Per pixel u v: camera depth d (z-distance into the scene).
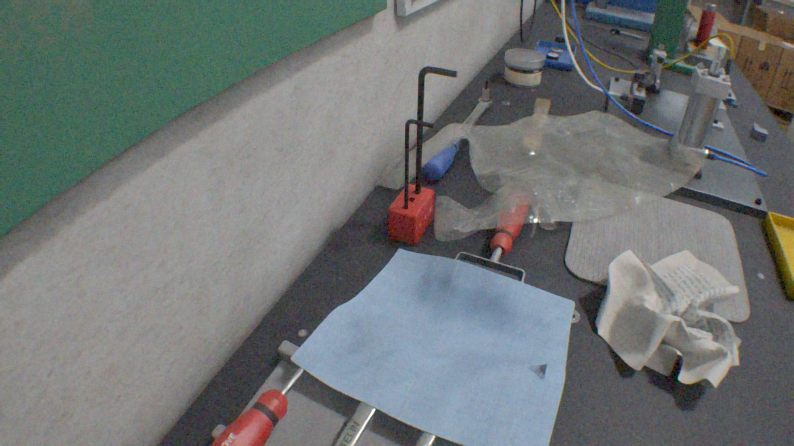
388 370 0.320
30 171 0.162
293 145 0.387
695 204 0.520
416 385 0.310
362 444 0.295
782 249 0.415
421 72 0.388
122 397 0.258
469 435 0.278
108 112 0.196
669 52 0.947
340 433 0.302
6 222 0.155
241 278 0.364
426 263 0.424
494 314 0.375
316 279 0.434
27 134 0.157
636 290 0.372
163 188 0.263
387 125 0.560
